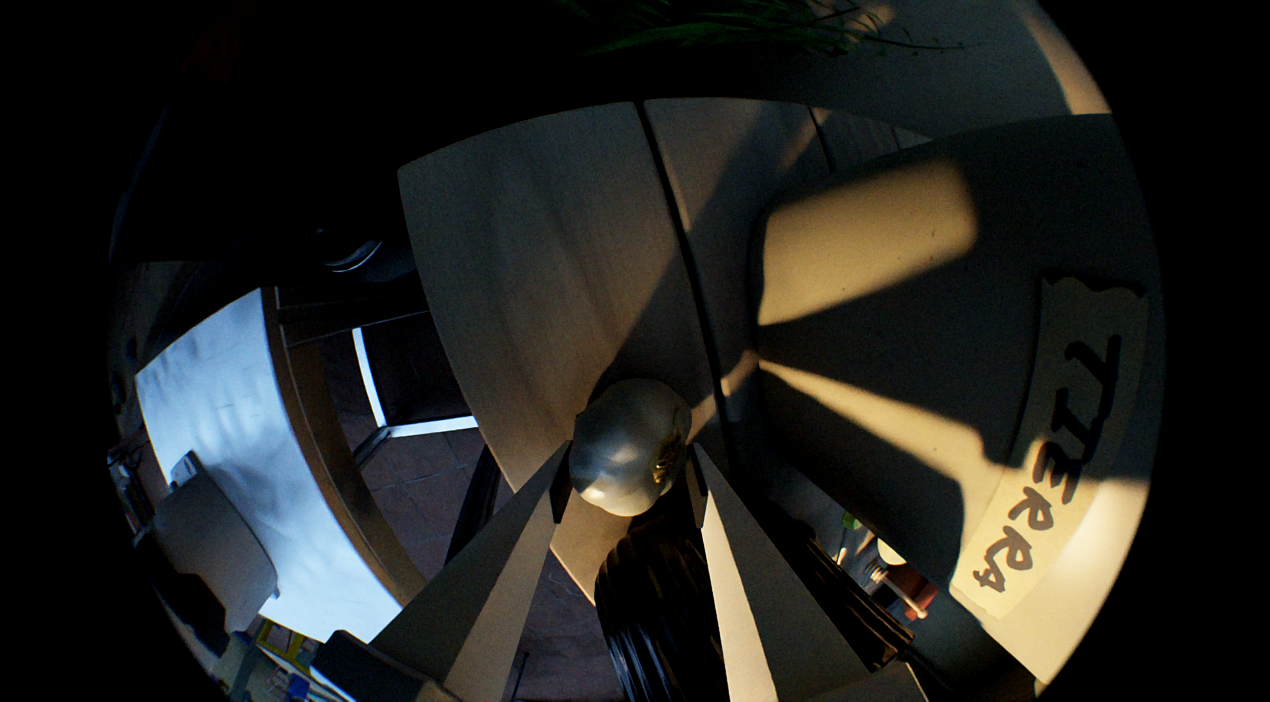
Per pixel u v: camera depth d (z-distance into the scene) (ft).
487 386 0.348
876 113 0.845
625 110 0.320
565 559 0.424
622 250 0.357
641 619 0.260
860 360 0.236
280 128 0.237
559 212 0.330
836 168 0.411
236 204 0.243
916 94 0.599
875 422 0.228
